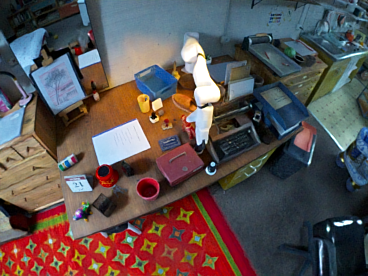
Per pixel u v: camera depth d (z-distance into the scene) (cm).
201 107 79.0
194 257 134.8
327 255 84.2
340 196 157.7
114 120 121.0
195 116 91.3
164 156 98.3
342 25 211.8
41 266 116.6
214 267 129.2
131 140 111.8
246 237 143.6
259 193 166.9
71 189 90.3
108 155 105.8
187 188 95.9
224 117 109.5
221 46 158.7
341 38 189.8
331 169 177.8
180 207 160.5
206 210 158.8
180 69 152.0
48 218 145.5
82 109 122.5
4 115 91.4
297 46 160.8
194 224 151.6
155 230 148.1
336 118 224.2
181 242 142.5
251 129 110.4
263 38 150.6
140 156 106.2
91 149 108.1
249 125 107.8
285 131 114.0
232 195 166.8
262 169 181.3
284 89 122.1
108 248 136.1
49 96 100.9
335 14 182.5
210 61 151.1
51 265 119.1
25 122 87.4
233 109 111.6
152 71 140.4
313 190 165.0
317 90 201.1
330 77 192.5
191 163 96.1
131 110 125.9
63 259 124.6
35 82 89.5
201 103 77.4
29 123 87.0
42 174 113.2
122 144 110.2
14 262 112.2
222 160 101.9
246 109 113.6
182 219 154.2
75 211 85.8
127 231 146.4
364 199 151.4
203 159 105.5
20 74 89.4
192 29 132.5
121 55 123.6
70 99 112.5
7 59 77.9
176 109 126.3
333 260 71.0
